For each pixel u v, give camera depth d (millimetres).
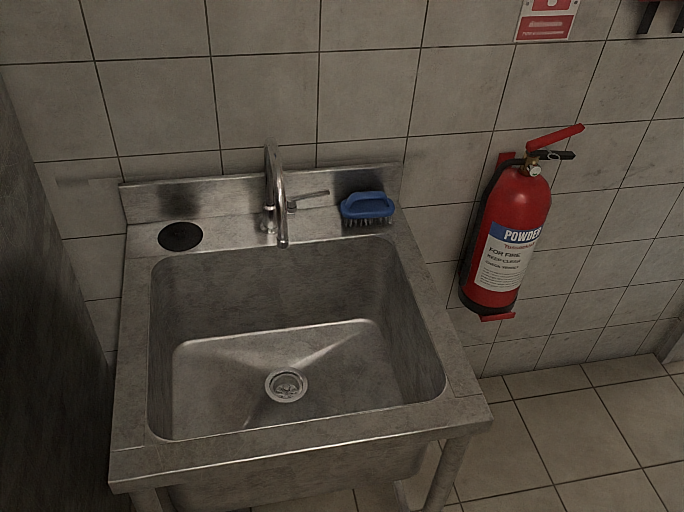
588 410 1978
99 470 1331
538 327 1902
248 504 1103
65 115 1094
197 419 1242
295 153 1254
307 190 1290
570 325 1932
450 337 1080
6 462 831
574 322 1925
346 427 937
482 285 1456
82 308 1332
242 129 1189
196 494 1035
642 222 1645
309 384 1319
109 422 1476
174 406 1261
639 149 1451
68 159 1156
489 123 1304
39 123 1094
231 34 1053
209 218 1284
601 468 1829
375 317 1439
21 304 954
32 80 1038
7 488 825
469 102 1255
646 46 1249
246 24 1046
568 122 1347
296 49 1097
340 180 1289
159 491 1705
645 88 1325
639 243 1708
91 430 1299
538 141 1239
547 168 1432
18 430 886
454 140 1316
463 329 1824
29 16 966
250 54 1085
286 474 1052
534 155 1251
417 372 1177
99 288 1404
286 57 1103
